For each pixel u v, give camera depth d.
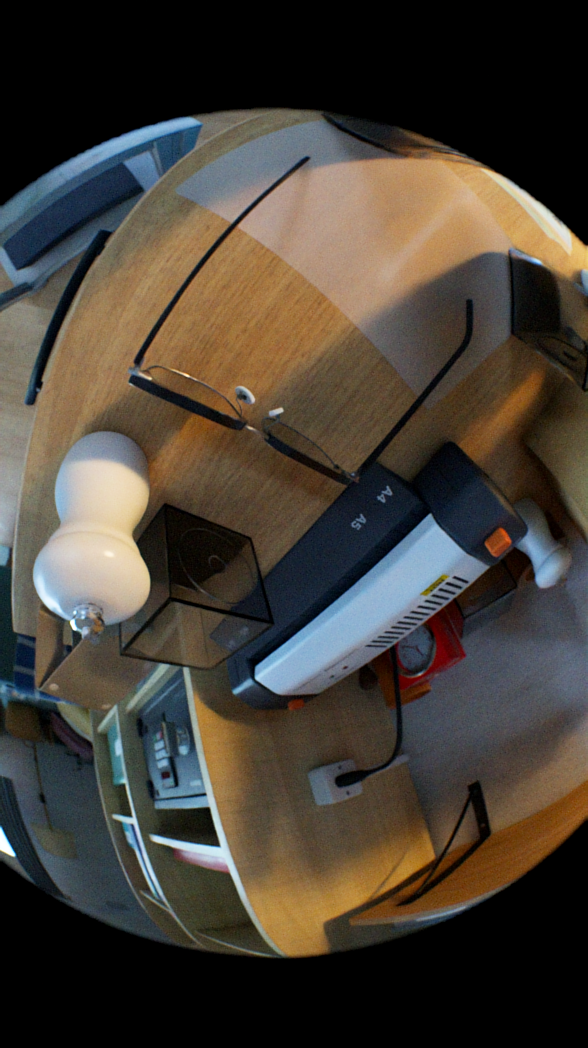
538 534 0.312
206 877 0.486
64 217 0.351
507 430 0.258
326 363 0.190
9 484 1.070
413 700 0.541
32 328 0.715
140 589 0.146
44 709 1.641
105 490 0.161
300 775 0.417
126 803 0.852
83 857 1.395
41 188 0.066
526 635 0.441
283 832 0.334
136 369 0.130
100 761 0.920
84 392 0.166
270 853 0.300
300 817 0.363
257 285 0.148
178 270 0.132
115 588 0.136
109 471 0.165
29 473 0.190
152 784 0.582
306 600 0.325
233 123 0.281
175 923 0.431
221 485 0.240
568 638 0.373
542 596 0.435
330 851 0.331
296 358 0.184
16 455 1.001
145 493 0.186
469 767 0.433
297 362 0.186
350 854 0.335
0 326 0.652
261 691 0.372
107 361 0.158
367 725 0.548
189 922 0.309
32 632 0.315
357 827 0.381
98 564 0.129
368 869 0.316
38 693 1.019
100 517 0.148
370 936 0.142
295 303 0.159
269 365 0.184
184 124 0.057
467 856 0.262
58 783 1.883
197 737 0.395
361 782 0.452
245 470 0.235
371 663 0.599
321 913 0.220
